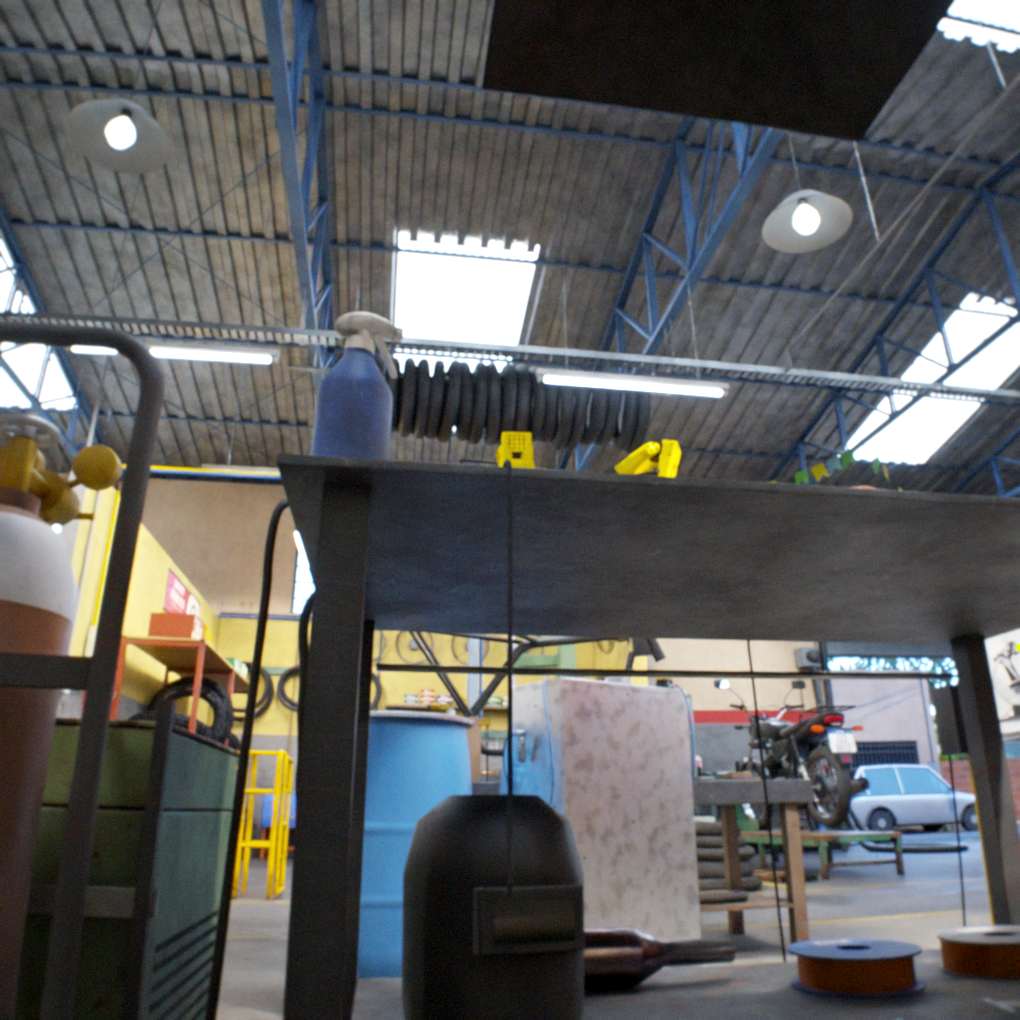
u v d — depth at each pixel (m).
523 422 5.911
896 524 1.000
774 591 1.301
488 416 5.890
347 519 0.858
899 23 1.605
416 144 6.034
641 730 2.152
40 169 6.069
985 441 9.611
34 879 0.852
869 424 9.282
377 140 6.030
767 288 7.394
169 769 0.946
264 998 2.096
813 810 6.226
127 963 0.799
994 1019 0.931
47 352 7.383
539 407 5.932
